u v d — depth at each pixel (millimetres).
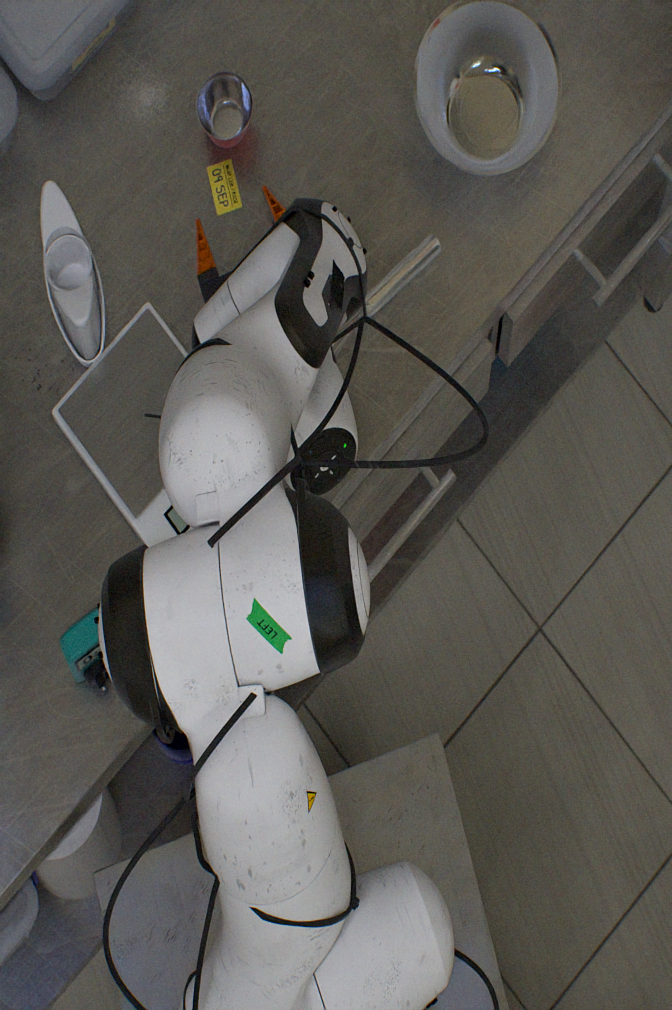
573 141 2479
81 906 2949
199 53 2504
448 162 2474
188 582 1781
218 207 2463
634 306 3341
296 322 1962
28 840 2312
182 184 2470
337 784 2389
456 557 3257
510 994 3120
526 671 3220
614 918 3142
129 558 1813
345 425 2163
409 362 2423
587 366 3320
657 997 3118
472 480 3074
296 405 1950
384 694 3214
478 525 3268
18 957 2935
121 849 2965
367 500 2450
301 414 2149
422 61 2439
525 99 2481
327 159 2476
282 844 1794
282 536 1788
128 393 2389
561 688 3214
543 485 3281
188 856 2373
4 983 2927
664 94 2491
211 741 1791
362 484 2442
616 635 3231
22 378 2422
